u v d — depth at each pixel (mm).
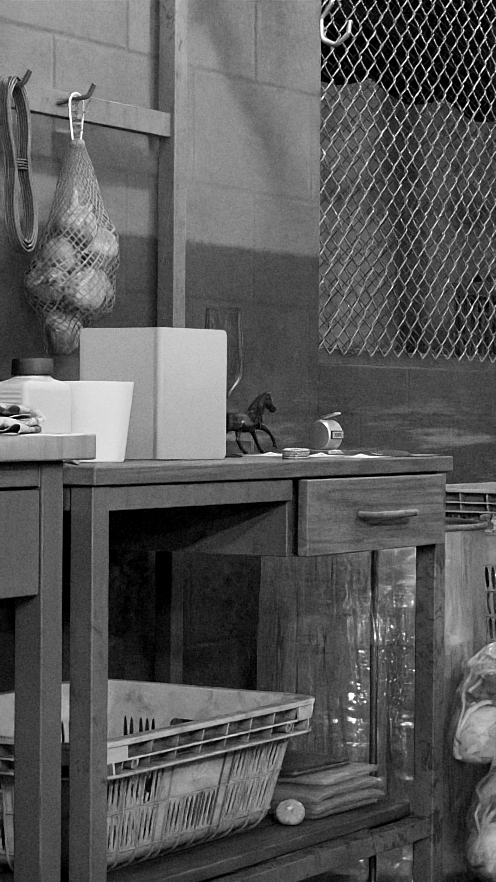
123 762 2849
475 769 3792
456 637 3744
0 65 3411
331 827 3274
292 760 3430
